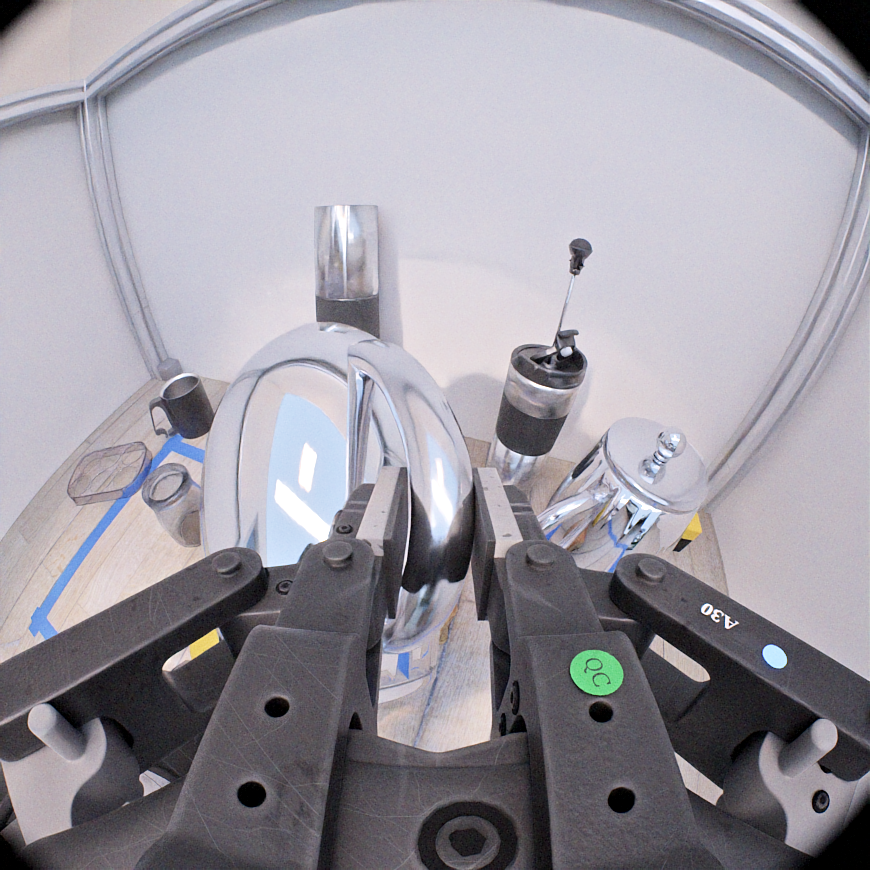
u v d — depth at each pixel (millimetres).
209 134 280
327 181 310
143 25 180
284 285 419
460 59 192
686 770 173
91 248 372
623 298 308
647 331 321
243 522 111
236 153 298
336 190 316
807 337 221
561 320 280
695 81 131
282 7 158
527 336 376
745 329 267
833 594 149
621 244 272
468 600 335
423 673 117
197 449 467
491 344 398
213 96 242
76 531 337
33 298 298
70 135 224
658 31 110
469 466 82
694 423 369
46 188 238
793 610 196
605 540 235
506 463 378
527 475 382
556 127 217
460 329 397
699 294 270
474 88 211
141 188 344
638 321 318
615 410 402
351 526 71
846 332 172
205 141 288
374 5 158
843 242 135
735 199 190
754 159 153
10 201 189
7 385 289
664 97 157
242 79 227
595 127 205
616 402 394
